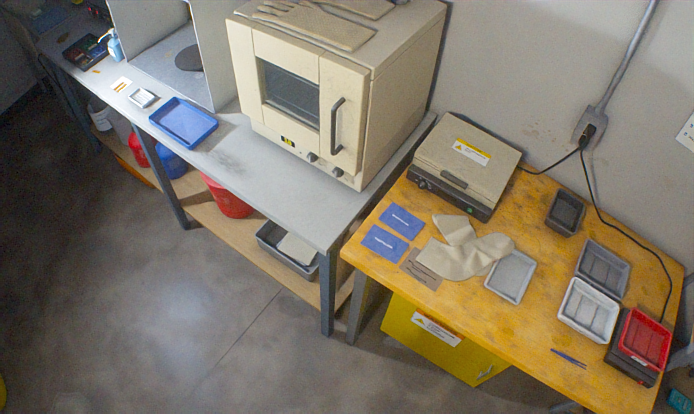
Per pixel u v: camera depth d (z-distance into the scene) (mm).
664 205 988
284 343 1826
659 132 871
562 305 960
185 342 1805
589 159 1092
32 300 1853
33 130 2564
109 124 2203
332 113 880
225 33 1182
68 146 2468
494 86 1153
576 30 864
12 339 1714
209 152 1261
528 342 943
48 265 1979
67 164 2380
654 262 1060
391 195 1183
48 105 2712
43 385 1603
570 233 1074
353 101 877
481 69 1141
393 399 1688
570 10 838
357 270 1208
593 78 920
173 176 2047
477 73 1160
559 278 1040
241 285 1978
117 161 2393
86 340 1766
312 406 1668
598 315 971
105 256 2032
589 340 936
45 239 2069
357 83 831
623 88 875
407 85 1038
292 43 866
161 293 1935
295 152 1228
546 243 1101
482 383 1718
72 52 1596
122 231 2121
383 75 875
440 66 1228
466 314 989
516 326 968
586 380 875
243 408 1650
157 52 1556
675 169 894
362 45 859
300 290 1761
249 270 2023
